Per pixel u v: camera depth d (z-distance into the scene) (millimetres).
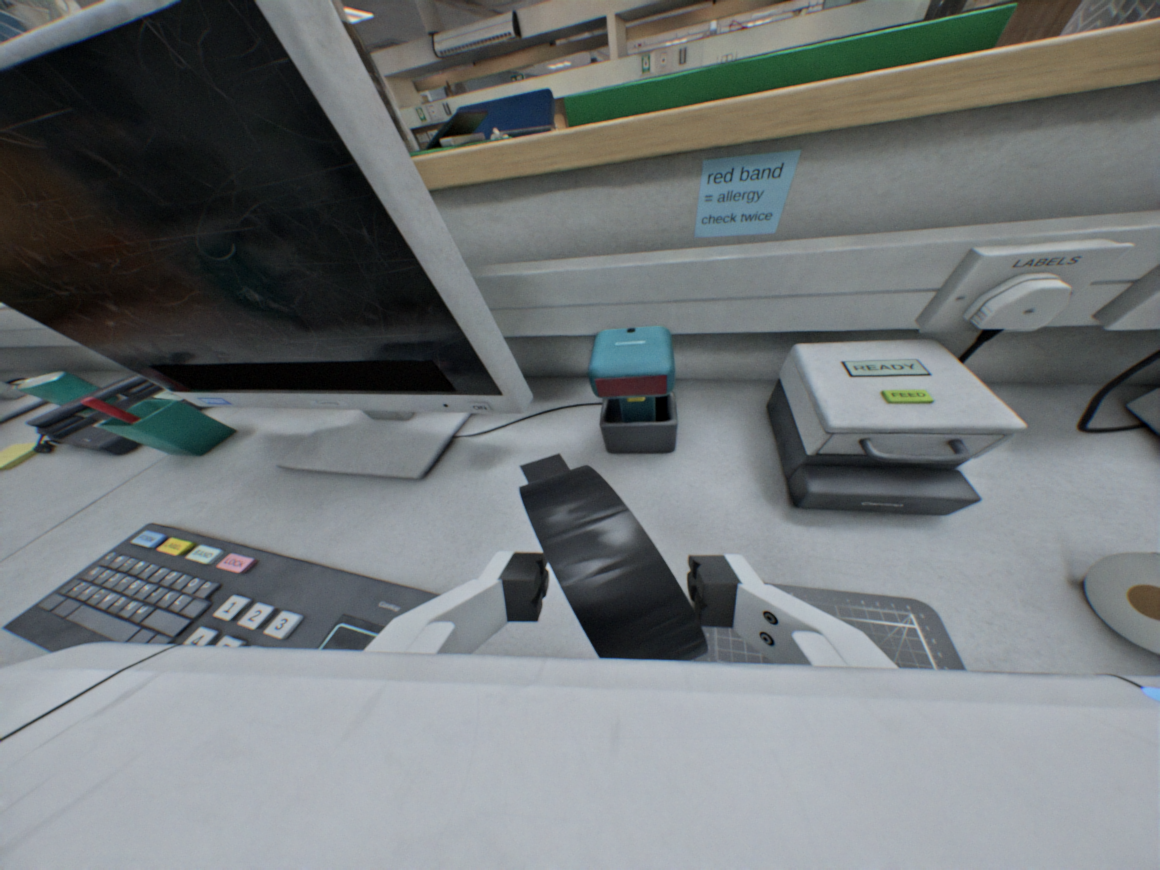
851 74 247
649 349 271
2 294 331
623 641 75
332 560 361
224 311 301
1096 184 255
